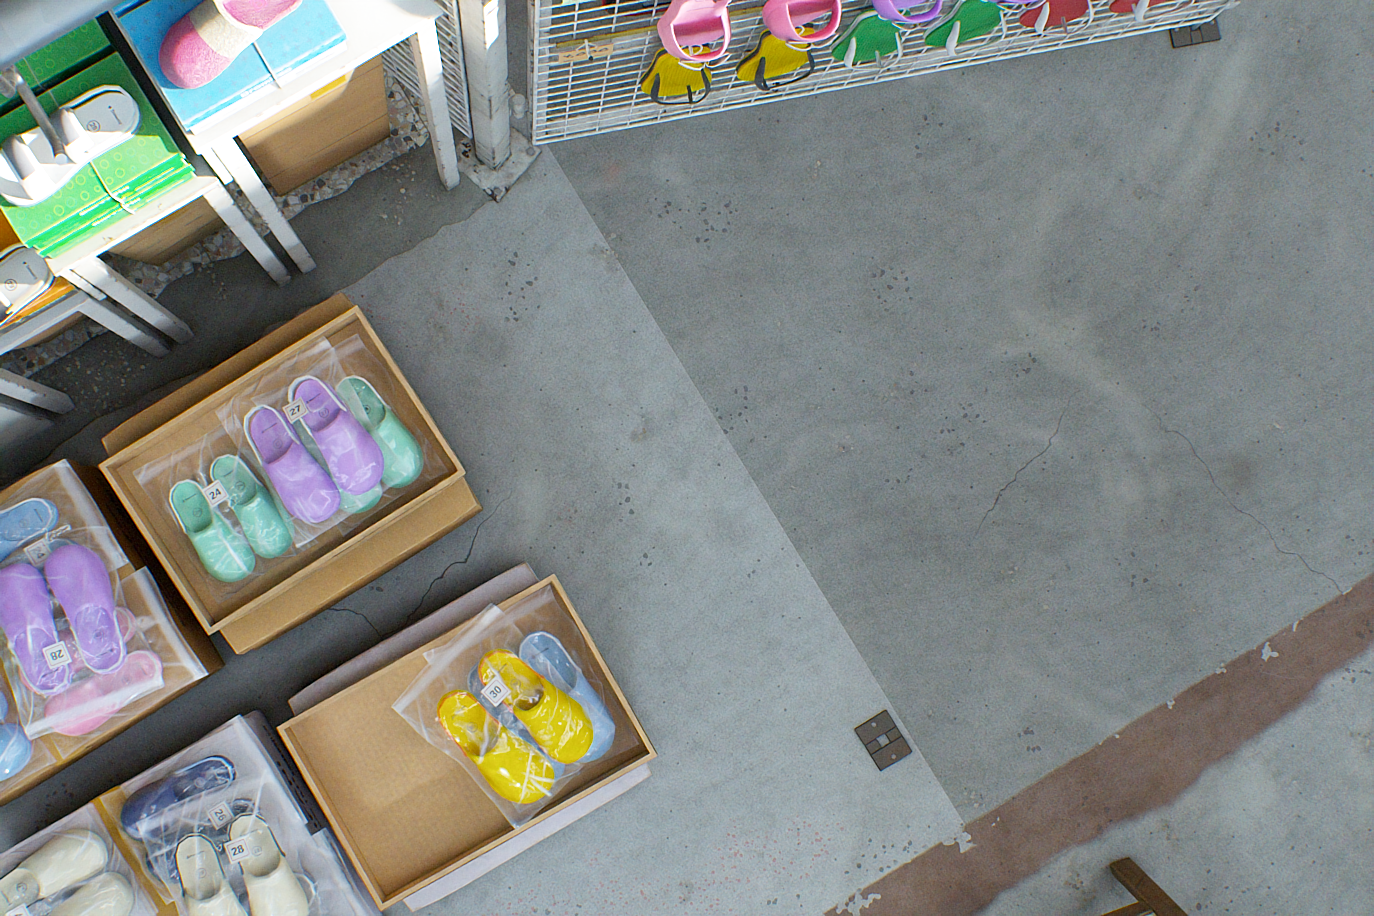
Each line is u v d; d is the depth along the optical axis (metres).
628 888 3.631
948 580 3.684
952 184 3.709
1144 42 3.739
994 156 3.715
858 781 3.661
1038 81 3.725
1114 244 3.723
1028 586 3.692
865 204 3.698
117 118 2.509
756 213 3.685
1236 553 3.717
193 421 3.307
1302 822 3.707
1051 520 3.698
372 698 3.389
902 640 3.675
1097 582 3.700
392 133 3.651
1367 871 3.711
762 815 3.649
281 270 3.481
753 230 3.684
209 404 3.246
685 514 3.659
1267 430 3.728
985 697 3.680
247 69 2.439
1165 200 3.731
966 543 3.688
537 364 3.653
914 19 2.761
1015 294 3.709
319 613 3.602
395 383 3.329
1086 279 3.717
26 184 2.480
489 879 3.616
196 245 3.624
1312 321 3.740
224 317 3.617
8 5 0.830
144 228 2.897
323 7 2.447
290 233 3.254
